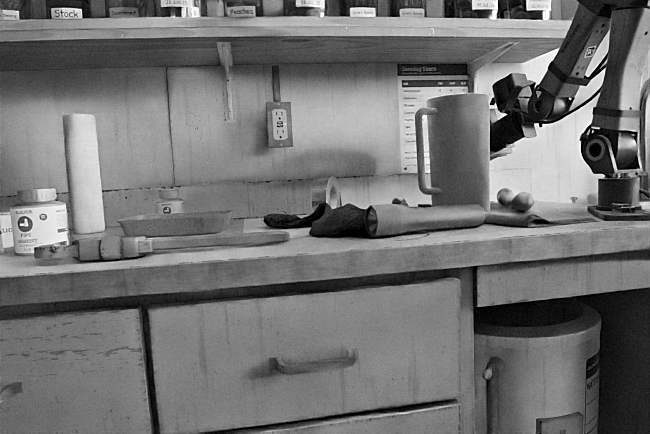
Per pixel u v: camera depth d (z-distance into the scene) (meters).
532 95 0.934
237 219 1.162
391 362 0.640
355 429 0.640
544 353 0.835
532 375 0.841
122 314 0.575
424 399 0.654
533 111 0.936
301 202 1.185
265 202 1.170
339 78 1.192
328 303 0.618
